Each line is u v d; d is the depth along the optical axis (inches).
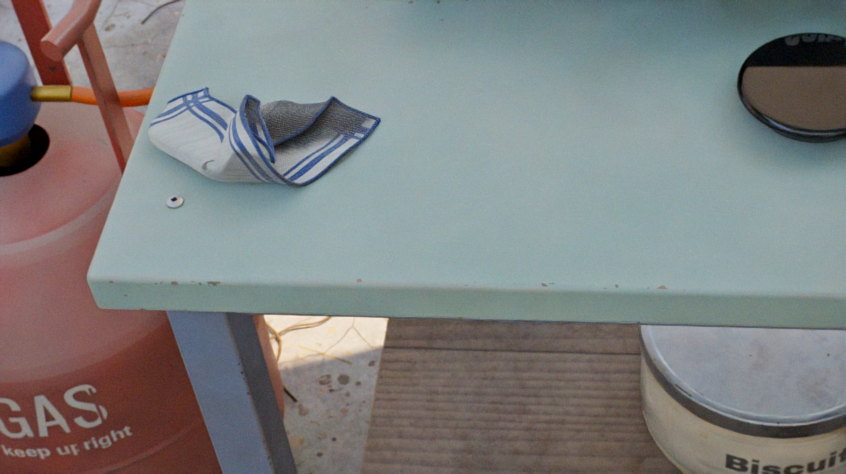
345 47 28.37
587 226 24.57
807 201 24.46
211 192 26.03
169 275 24.78
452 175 25.71
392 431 46.00
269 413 30.20
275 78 27.96
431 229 24.88
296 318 63.32
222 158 25.59
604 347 47.40
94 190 43.21
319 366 61.42
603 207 24.83
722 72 26.81
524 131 26.28
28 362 42.82
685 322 23.94
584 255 24.14
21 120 42.14
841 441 41.12
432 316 24.60
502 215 24.94
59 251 42.42
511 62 27.58
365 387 60.43
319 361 61.60
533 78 27.22
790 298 23.24
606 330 47.86
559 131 26.19
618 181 25.21
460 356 47.74
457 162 25.92
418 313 24.57
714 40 27.43
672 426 42.82
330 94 27.48
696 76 26.81
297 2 29.48
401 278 24.20
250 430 29.72
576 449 44.86
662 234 24.28
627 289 23.60
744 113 26.03
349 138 26.58
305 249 24.86
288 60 28.28
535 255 24.25
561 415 45.77
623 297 23.68
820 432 40.35
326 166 26.08
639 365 46.77
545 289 23.80
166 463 47.27
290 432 59.26
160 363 44.52
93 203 43.00
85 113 45.37
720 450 41.77
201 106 26.61
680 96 26.49
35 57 46.61
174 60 28.62
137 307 25.35
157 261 25.02
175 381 45.42
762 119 25.10
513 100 26.86
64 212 42.70
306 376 61.13
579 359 47.18
